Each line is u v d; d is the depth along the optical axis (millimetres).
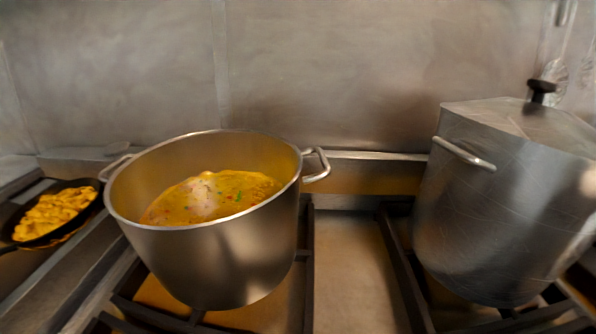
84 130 528
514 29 269
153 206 303
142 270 286
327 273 338
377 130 435
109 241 321
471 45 312
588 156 79
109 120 498
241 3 342
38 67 429
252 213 170
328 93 412
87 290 248
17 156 629
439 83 365
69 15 350
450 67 345
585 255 259
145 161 291
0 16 335
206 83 428
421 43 335
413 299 228
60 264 208
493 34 288
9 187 380
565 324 118
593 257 245
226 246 168
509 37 281
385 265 340
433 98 382
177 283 184
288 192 206
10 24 352
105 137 529
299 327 249
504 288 152
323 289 308
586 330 106
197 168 384
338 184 448
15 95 492
